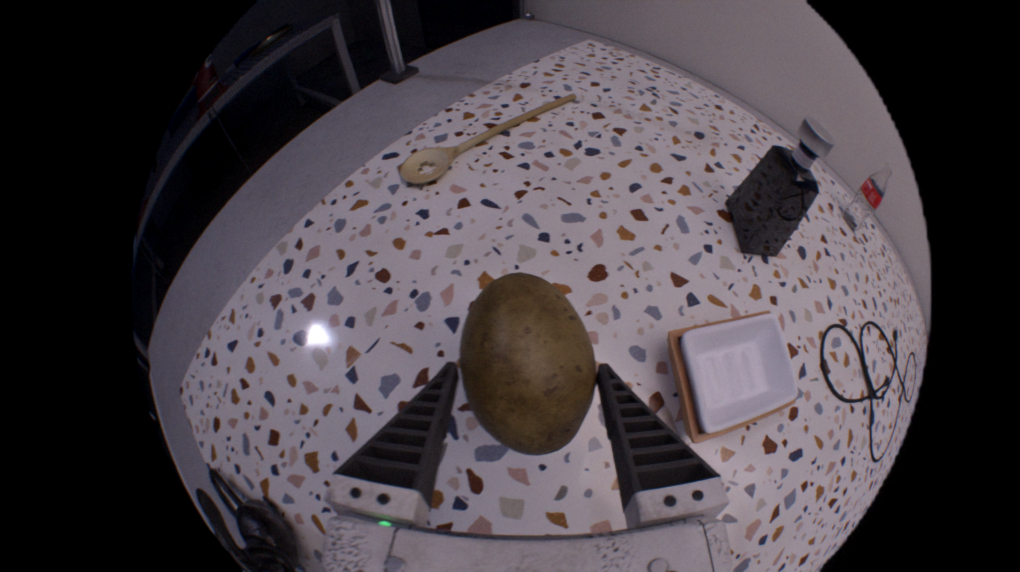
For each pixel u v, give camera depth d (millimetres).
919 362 239
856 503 171
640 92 488
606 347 293
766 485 225
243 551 93
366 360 285
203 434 225
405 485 107
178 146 518
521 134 422
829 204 394
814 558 151
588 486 239
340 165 408
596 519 226
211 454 215
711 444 250
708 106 485
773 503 214
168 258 1303
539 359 139
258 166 1598
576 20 614
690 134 437
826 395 259
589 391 150
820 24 189
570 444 255
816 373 272
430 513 226
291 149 440
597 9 556
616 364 286
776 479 226
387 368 282
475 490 237
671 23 482
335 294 315
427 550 68
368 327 299
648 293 316
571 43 586
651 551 67
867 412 238
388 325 301
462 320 304
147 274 1253
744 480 230
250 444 234
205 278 327
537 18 668
